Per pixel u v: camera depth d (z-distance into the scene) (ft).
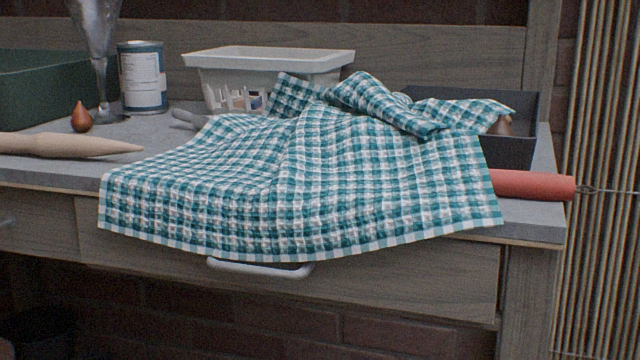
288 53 3.324
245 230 2.024
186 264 2.233
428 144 2.141
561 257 3.395
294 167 2.084
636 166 3.206
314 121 2.343
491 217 1.823
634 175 3.163
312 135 2.256
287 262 2.104
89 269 4.534
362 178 2.061
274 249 2.008
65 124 3.055
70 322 4.384
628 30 3.042
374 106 2.275
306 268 2.005
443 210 1.869
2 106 2.818
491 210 1.847
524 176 1.967
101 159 2.446
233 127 2.659
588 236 3.321
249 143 2.387
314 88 2.893
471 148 2.088
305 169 2.097
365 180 2.050
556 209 1.905
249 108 3.071
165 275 2.343
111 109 3.419
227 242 2.060
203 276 2.226
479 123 2.432
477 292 1.927
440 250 1.925
